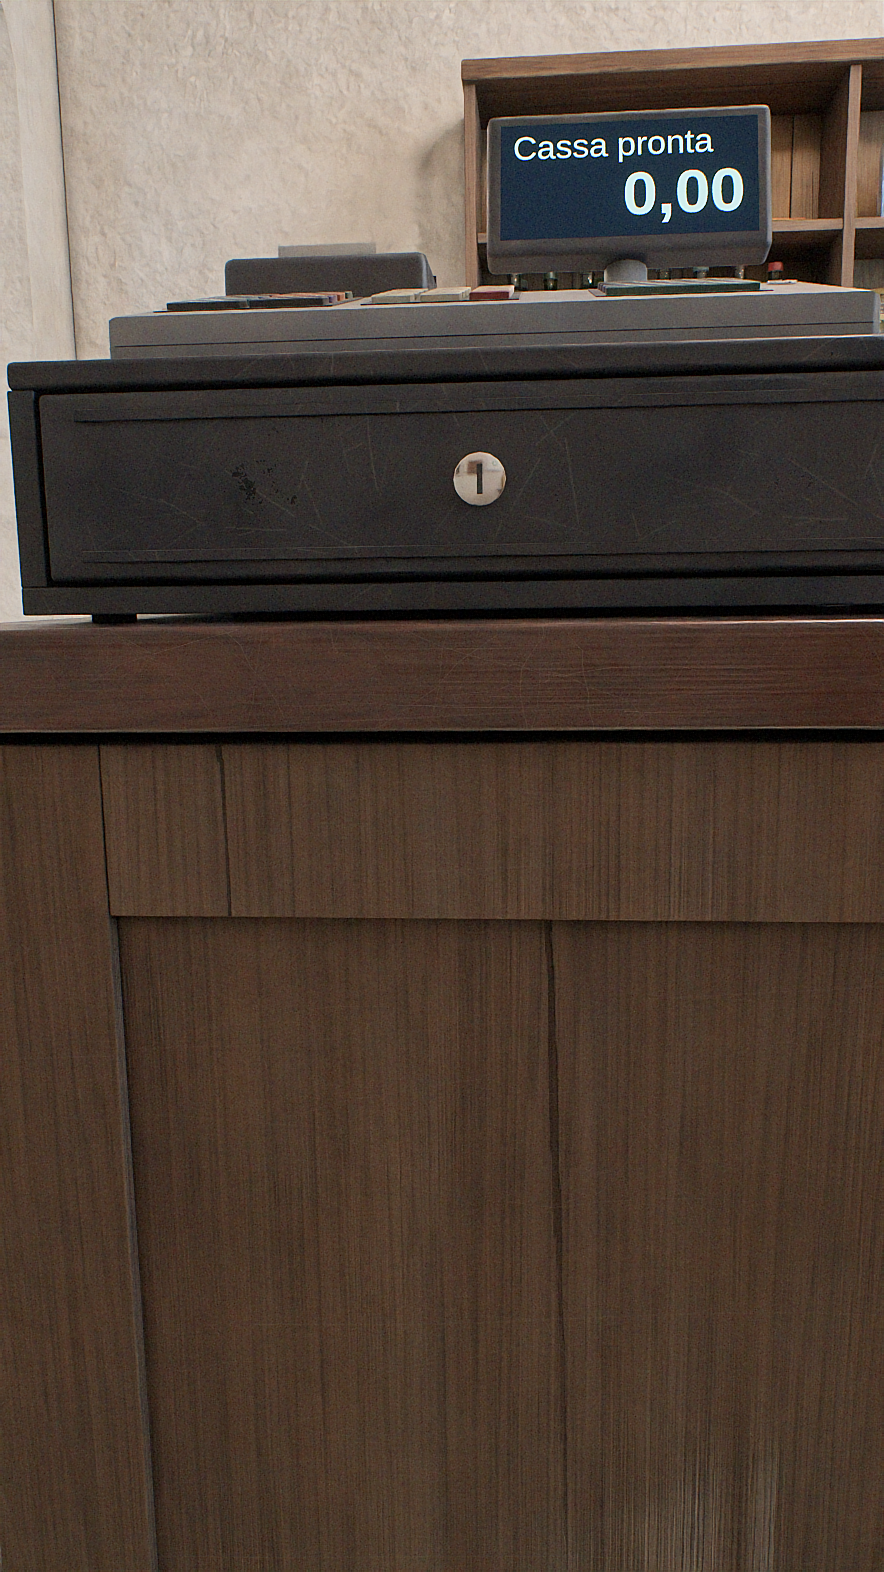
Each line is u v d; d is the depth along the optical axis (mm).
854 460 468
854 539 471
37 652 444
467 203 2431
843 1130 469
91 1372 507
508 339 510
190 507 493
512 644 429
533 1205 485
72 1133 488
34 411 494
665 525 478
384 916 461
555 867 452
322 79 2658
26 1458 517
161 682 442
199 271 2752
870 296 495
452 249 2697
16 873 471
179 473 491
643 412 471
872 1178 471
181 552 495
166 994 483
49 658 444
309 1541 521
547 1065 474
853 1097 466
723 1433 496
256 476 488
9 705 448
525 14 2600
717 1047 467
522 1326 495
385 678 435
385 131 2666
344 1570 523
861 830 440
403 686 435
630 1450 501
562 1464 504
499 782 448
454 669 432
